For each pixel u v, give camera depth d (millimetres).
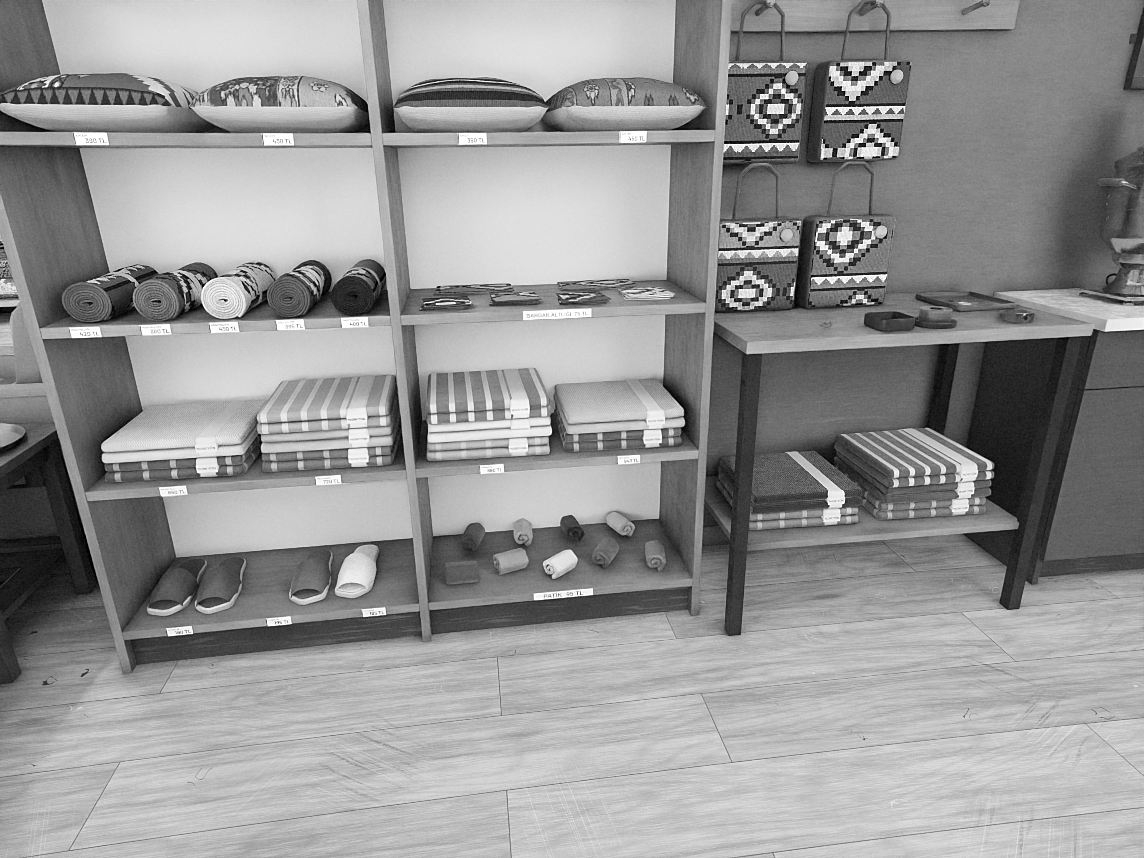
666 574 2051
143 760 1611
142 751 1635
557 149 1945
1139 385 1993
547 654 1919
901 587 2196
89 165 1811
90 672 1890
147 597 1988
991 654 1904
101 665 1915
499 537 2264
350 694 1790
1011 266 2256
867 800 1482
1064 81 2087
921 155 2100
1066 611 2078
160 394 2018
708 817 1446
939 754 1593
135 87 1484
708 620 2050
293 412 1753
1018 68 2057
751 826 1427
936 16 1959
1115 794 1498
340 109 1535
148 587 1998
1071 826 1428
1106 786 1516
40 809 1500
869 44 1979
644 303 1769
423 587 1920
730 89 1872
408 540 2255
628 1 1852
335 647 1962
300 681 1838
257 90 1517
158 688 1826
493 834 1417
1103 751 1602
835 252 1976
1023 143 2131
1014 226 2213
